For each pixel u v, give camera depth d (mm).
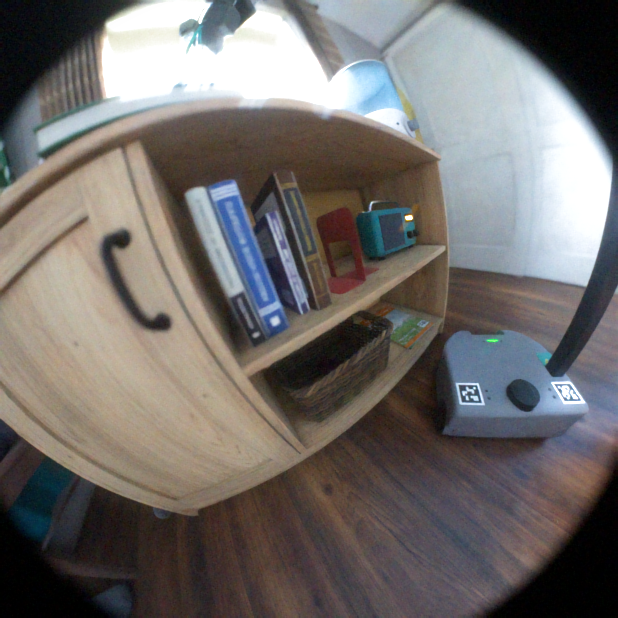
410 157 283
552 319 272
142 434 149
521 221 442
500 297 558
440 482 192
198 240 412
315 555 147
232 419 206
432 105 449
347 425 407
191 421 184
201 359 166
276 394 531
